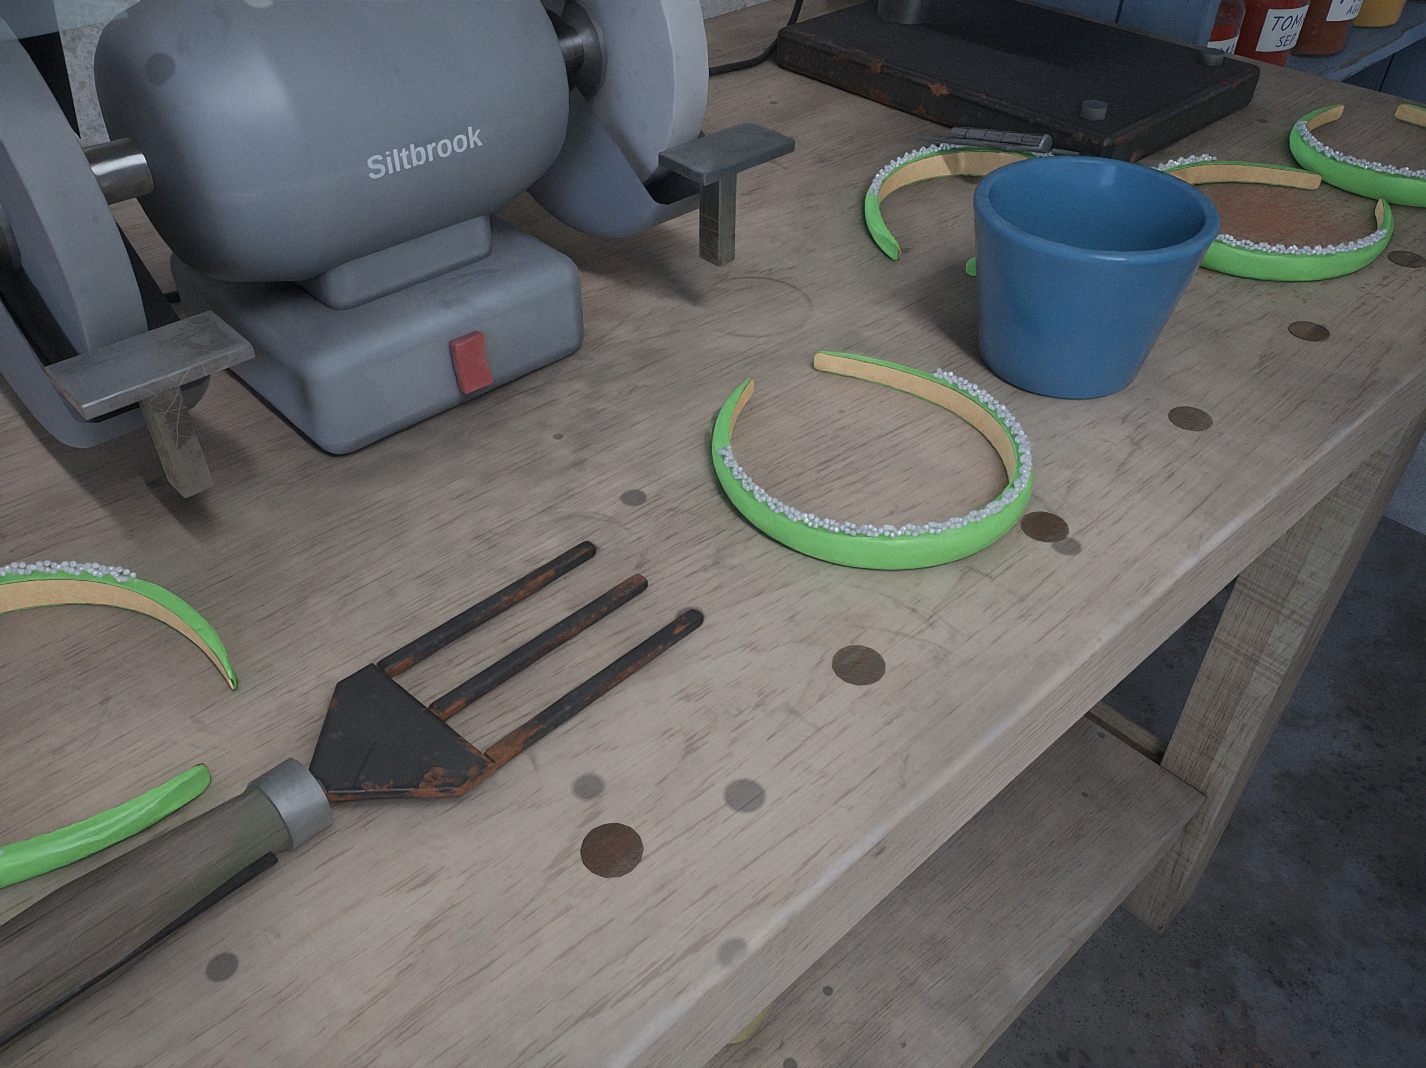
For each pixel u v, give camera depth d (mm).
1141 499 516
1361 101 879
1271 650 1063
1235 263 665
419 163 488
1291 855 1434
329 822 371
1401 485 1890
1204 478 528
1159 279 520
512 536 493
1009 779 453
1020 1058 1240
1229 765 1159
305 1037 329
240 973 344
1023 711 425
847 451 542
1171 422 561
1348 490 942
